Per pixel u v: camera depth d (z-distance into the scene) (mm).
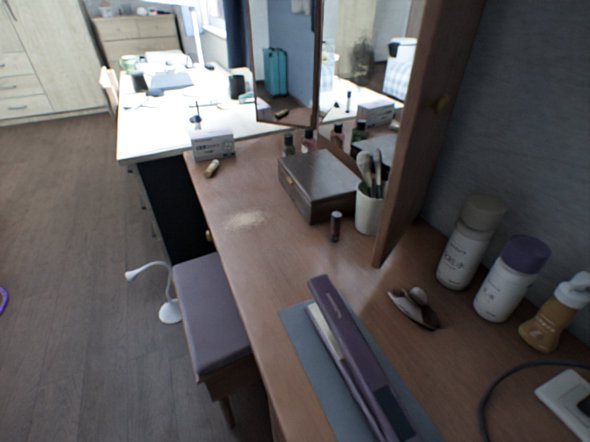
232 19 1131
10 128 3225
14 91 3143
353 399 377
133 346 1225
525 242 397
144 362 1171
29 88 3178
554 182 428
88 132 3085
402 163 361
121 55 3470
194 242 1291
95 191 2176
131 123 1236
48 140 2942
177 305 1325
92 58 3249
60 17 2979
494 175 506
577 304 365
